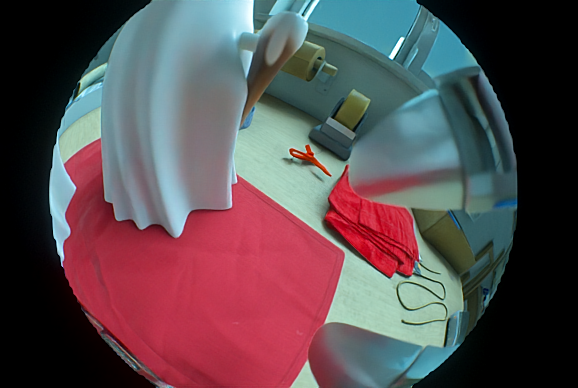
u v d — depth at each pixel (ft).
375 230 0.428
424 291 0.377
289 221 0.379
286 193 0.454
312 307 0.244
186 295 0.178
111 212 0.183
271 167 0.517
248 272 0.252
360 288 0.313
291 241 0.339
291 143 0.733
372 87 1.133
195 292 0.188
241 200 0.363
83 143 0.191
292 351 0.169
